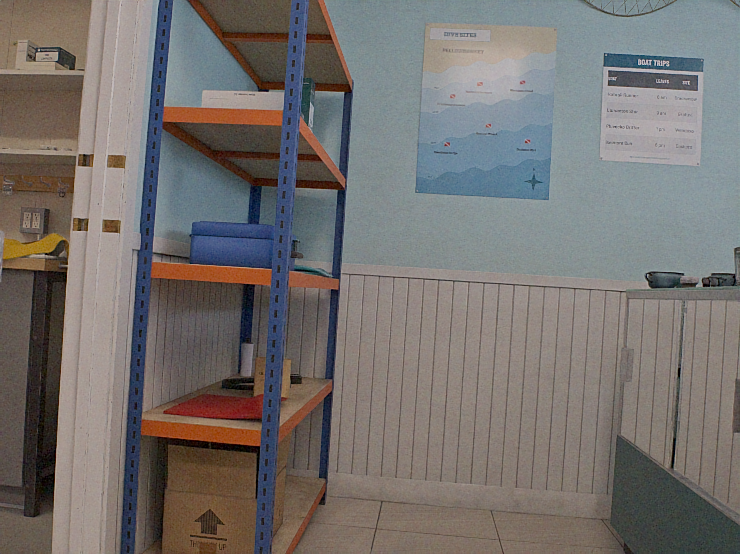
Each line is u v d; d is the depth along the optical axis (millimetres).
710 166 2687
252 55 2451
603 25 2739
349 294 2805
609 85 2729
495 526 2540
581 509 2697
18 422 2289
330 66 2524
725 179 2681
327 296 2813
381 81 2815
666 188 2701
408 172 2795
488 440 2742
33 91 2953
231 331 2597
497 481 2733
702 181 2689
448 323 2766
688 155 2694
